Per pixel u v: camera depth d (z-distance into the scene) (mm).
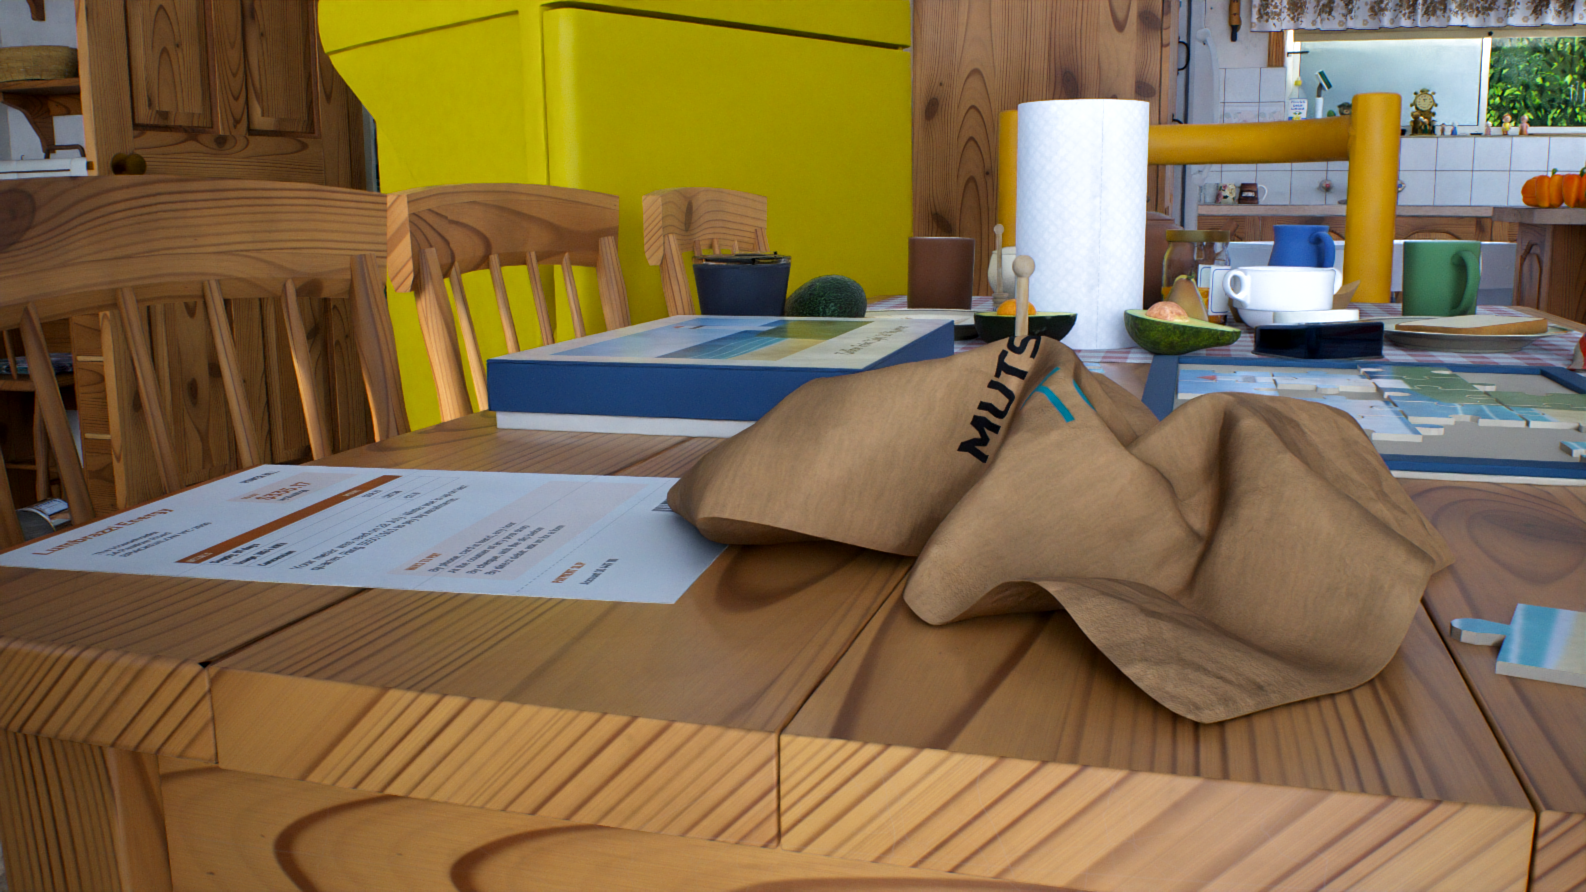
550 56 1884
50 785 492
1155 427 488
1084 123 1217
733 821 360
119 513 608
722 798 360
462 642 427
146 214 805
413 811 470
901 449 493
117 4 2914
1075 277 1243
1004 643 423
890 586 487
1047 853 336
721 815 361
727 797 360
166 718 413
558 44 1871
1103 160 1222
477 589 484
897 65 2409
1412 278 1466
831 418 496
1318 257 1660
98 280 770
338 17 2245
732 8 2089
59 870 499
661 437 803
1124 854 330
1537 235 3494
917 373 497
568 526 579
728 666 404
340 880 485
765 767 355
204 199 850
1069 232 1238
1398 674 390
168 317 3114
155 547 546
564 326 1945
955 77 3257
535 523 585
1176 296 1294
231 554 534
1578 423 784
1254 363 1099
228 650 419
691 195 1679
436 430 834
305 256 940
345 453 758
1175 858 326
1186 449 481
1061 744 343
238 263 883
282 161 3406
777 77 2180
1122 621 385
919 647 420
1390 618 392
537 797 377
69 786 490
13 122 3964
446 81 2086
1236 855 322
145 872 499
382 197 1002
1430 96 5871
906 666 402
